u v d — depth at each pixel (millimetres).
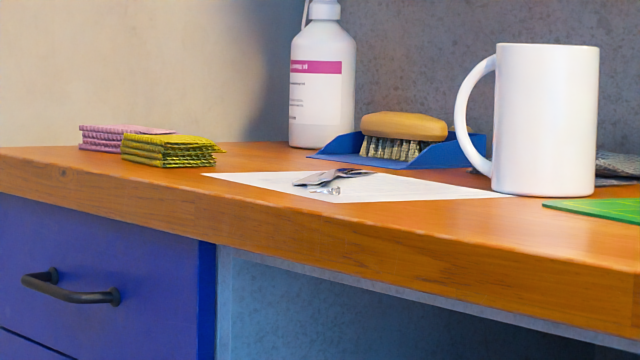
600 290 821
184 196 1184
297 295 1256
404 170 1394
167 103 1760
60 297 1334
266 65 1838
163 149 1349
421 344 1341
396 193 1174
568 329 905
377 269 984
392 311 1318
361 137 1552
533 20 1564
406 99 1741
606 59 1480
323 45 1610
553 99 1163
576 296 836
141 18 1729
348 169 1334
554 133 1165
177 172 1309
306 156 1515
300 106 1624
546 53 1160
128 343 1322
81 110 1695
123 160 1421
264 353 1241
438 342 1353
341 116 1624
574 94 1166
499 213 1055
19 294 1512
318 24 1628
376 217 1011
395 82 1757
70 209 1407
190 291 1230
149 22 1736
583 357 1468
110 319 1348
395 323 1321
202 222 1163
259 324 1236
